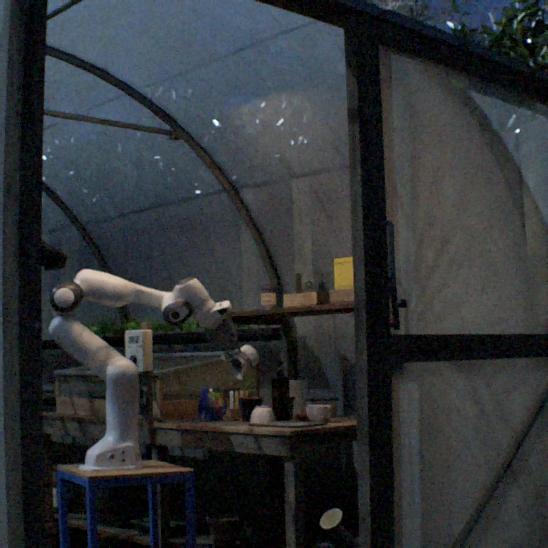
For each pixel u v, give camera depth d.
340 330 4.217
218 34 3.206
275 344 4.291
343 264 3.404
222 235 4.288
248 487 4.397
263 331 4.093
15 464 1.776
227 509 4.499
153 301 3.408
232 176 5.800
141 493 5.028
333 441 3.199
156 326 4.675
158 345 4.927
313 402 3.607
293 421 3.427
